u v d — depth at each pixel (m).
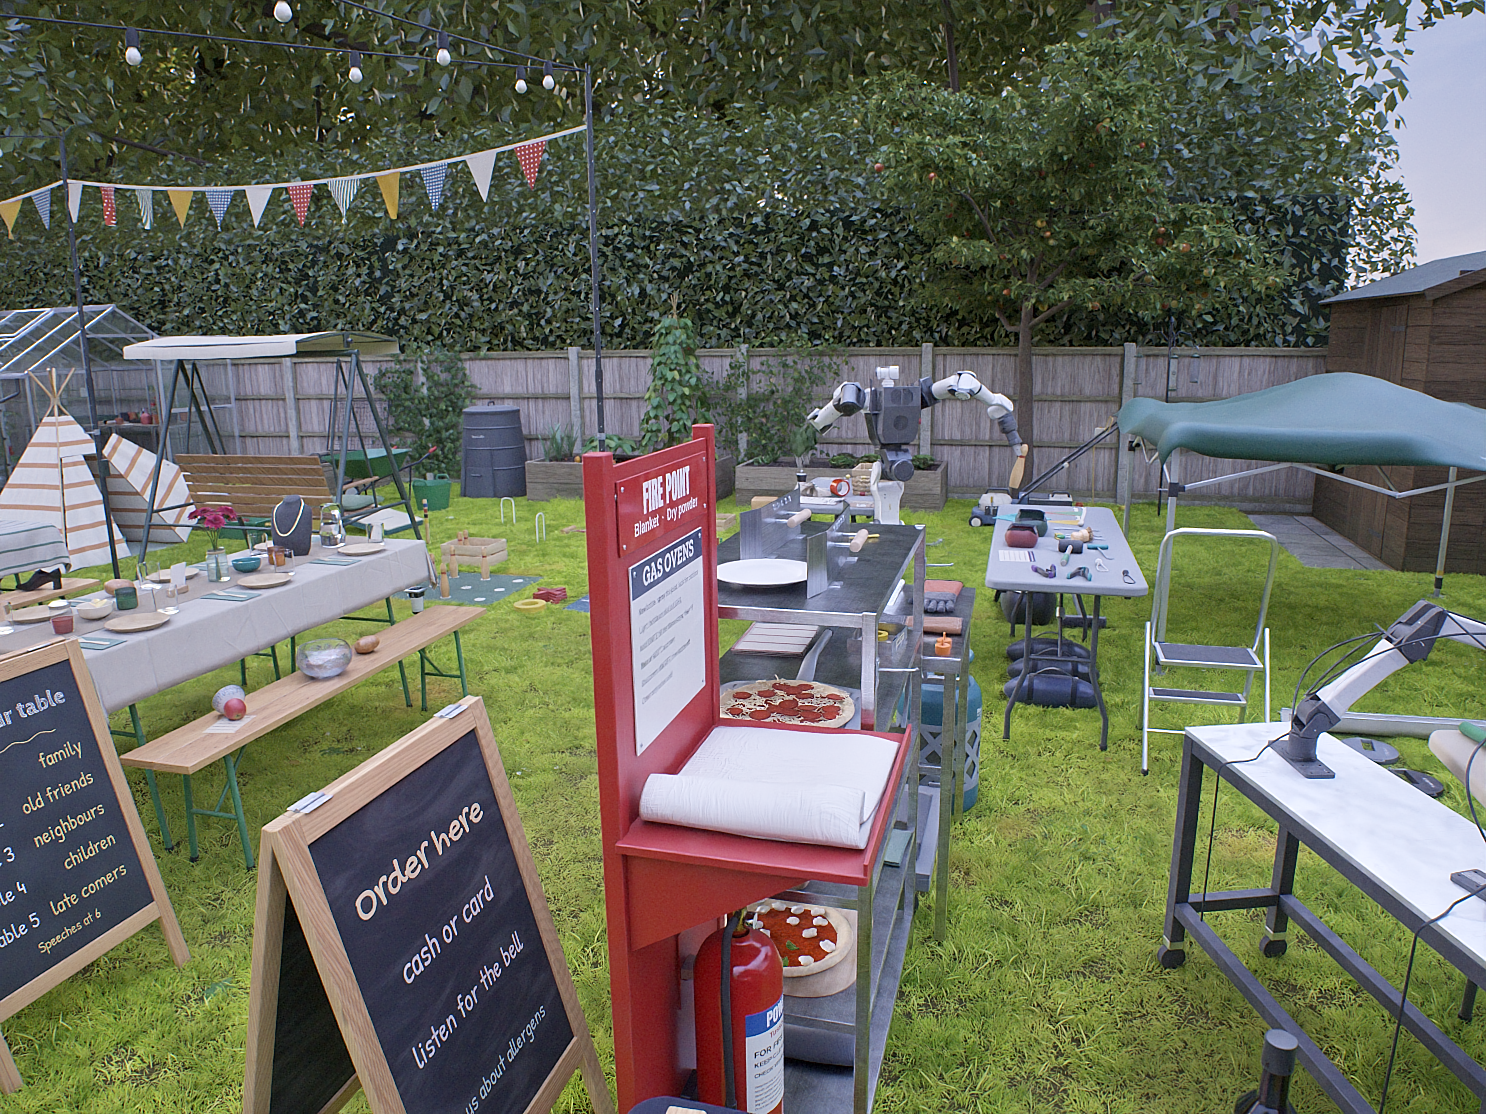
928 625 2.733
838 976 1.959
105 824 2.467
